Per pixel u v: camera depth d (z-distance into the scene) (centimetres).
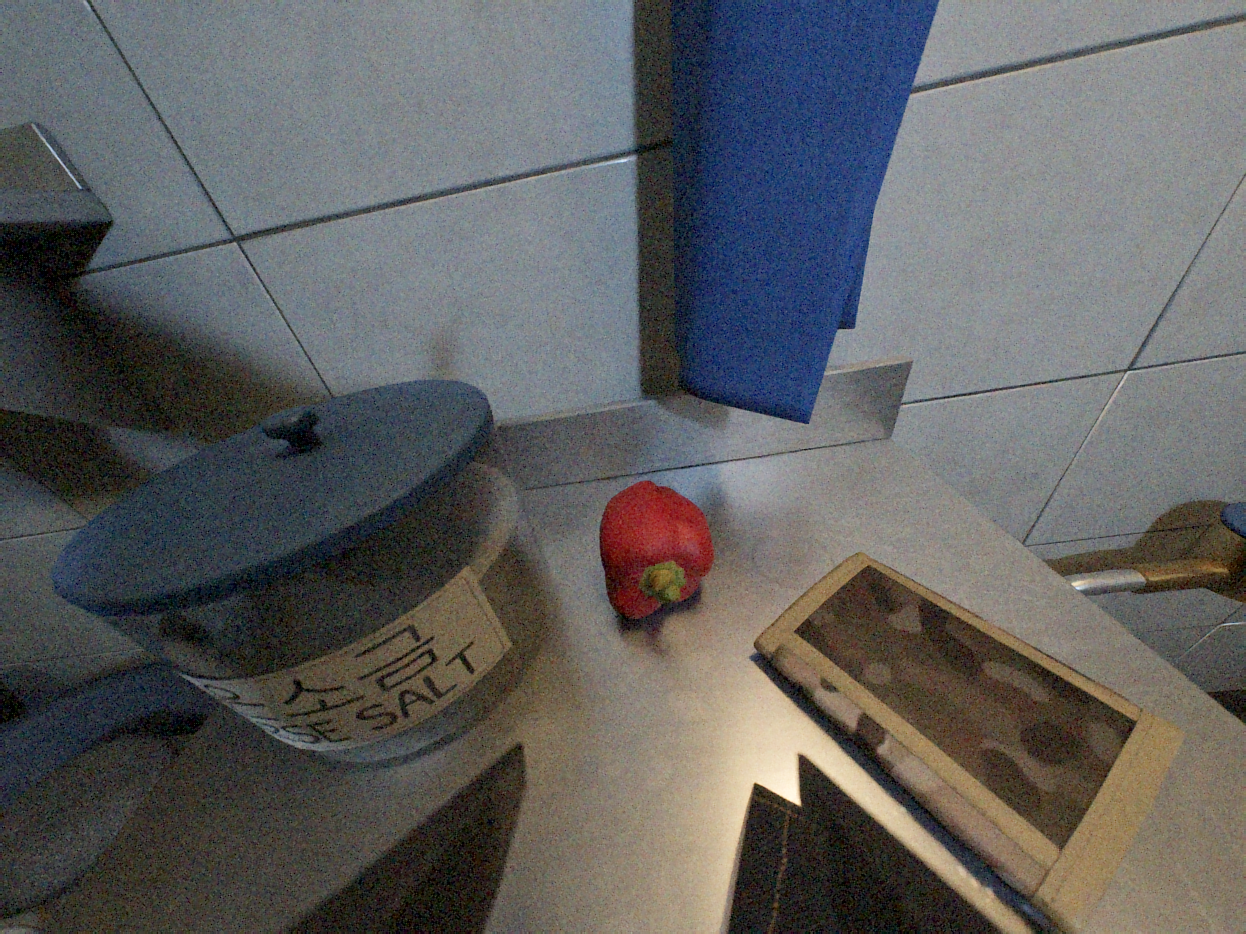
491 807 7.2
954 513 29.1
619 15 25.2
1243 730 16.8
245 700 16.7
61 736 48.2
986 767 15.6
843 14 15.2
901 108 16.0
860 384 34.9
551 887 16.5
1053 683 17.4
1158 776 14.5
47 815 38.0
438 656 18.8
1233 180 30.3
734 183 19.7
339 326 36.1
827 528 30.0
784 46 16.3
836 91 16.4
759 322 22.7
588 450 38.7
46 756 47.9
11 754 46.2
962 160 29.5
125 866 19.7
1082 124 28.4
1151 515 50.0
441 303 35.0
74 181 29.3
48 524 49.8
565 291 34.5
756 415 36.6
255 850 19.3
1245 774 15.7
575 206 31.0
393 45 25.9
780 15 15.9
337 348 37.3
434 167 29.6
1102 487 47.4
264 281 33.9
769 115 17.7
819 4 15.3
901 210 31.3
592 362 38.2
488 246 32.5
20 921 36.3
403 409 22.7
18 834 36.9
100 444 43.1
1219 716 17.3
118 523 17.1
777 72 16.8
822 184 18.2
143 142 28.6
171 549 14.6
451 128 28.3
